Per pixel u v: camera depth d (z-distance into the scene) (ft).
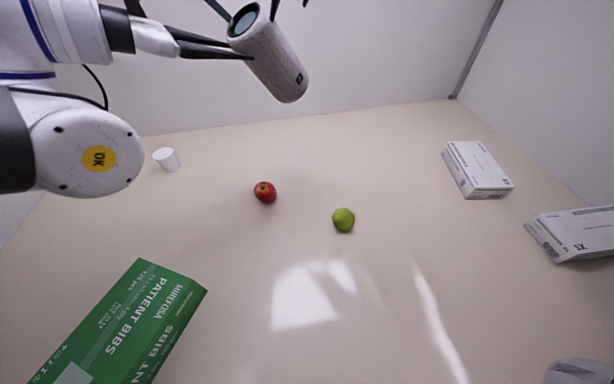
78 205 2.633
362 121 3.558
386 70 3.378
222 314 1.815
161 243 2.262
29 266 2.152
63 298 1.945
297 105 3.557
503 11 2.912
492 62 3.163
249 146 3.246
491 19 3.031
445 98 3.930
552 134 2.592
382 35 3.007
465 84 3.670
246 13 1.330
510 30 2.864
